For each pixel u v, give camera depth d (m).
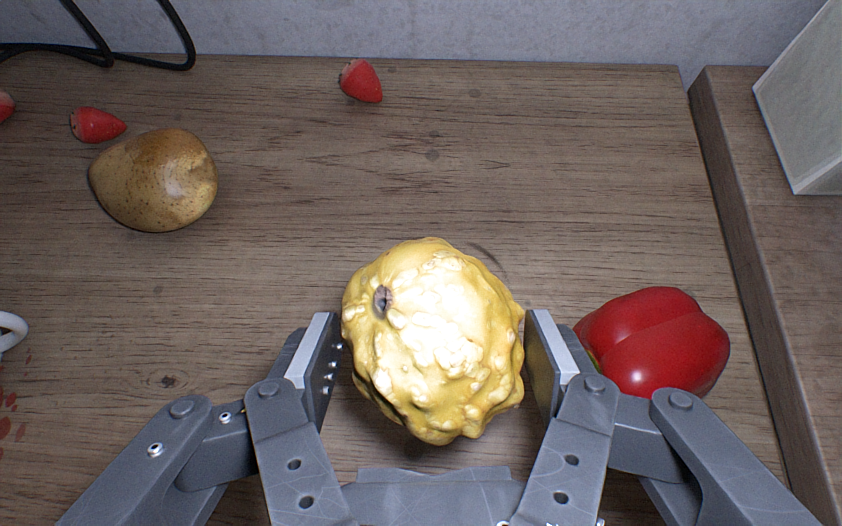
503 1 0.372
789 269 0.331
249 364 0.305
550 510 0.073
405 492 0.083
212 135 0.388
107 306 0.323
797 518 0.077
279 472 0.081
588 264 0.334
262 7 0.386
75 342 0.312
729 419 0.287
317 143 0.383
